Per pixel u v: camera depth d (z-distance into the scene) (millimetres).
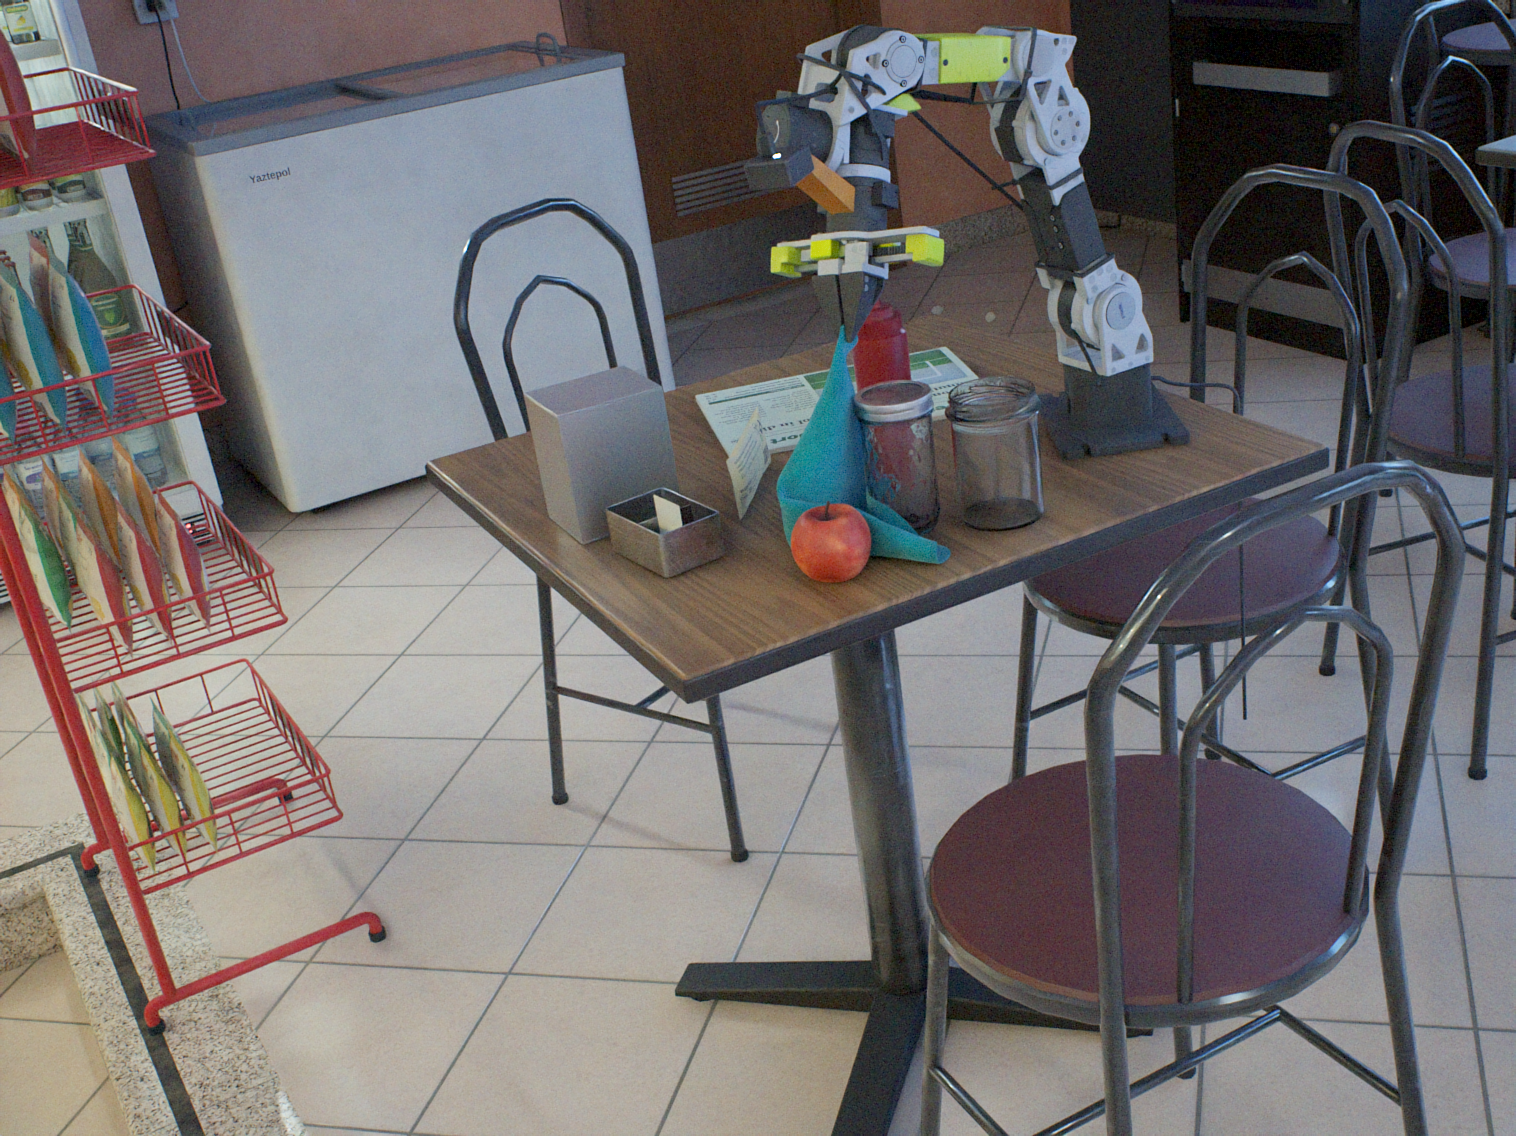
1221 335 4345
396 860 2613
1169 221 4974
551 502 1747
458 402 4043
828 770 2686
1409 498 3315
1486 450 2323
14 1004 2647
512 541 1746
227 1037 2272
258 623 3496
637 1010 2211
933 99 1611
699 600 1541
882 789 1965
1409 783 1455
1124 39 4892
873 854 2008
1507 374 2210
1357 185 1996
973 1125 1946
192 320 4321
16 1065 2508
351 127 3727
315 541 3872
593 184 4048
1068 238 1669
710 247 5111
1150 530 1603
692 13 4859
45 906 2729
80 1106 2405
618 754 2818
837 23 5087
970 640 3019
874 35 1504
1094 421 1765
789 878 2434
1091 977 1438
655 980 2263
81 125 1932
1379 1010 2030
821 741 2770
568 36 4573
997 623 3065
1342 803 2423
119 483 2430
